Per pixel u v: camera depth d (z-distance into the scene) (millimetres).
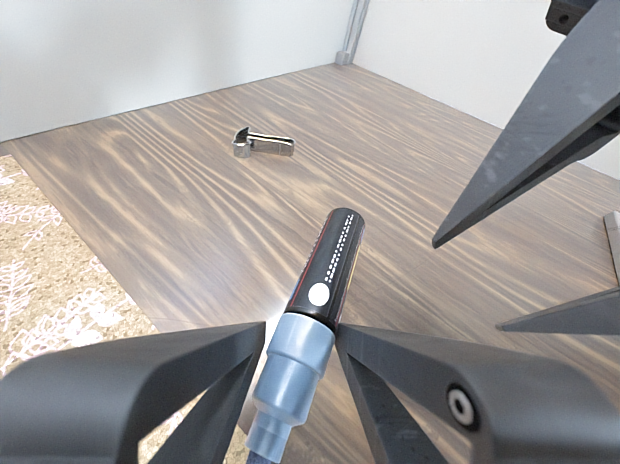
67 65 276
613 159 487
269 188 298
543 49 465
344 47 662
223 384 73
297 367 81
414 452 56
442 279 255
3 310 167
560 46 57
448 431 170
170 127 344
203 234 239
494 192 65
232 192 283
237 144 309
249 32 426
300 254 244
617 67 51
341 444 155
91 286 186
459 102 593
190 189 274
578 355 225
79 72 287
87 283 187
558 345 228
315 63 615
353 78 616
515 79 511
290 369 80
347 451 154
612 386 212
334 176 337
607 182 480
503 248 302
